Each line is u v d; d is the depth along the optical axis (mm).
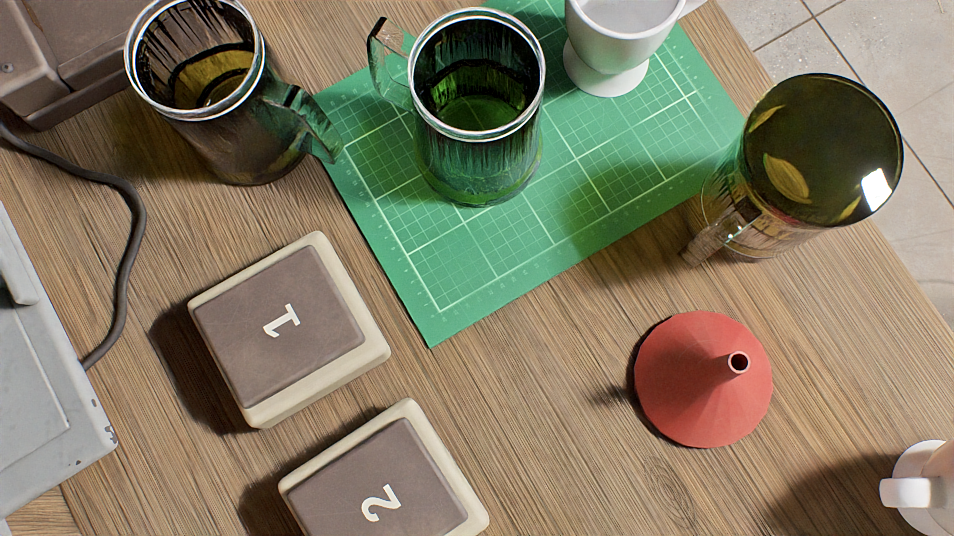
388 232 700
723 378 598
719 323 665
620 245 699
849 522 652
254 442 669
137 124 725
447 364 680
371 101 724
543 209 703
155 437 670
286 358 627
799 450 664
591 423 670
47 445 375
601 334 684
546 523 654
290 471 664
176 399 676
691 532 652
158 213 708
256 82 592
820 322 684
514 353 681
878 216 1612
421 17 743
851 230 700
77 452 373
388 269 694
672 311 687
